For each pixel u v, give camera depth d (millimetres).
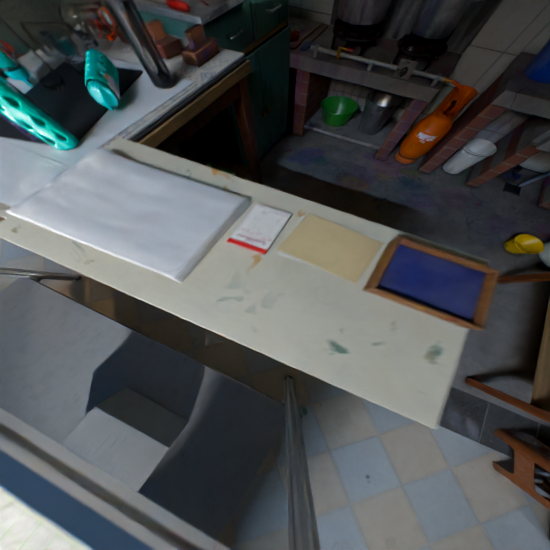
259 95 1054
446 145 1259
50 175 436
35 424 735
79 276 1162
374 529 816
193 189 362
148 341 843
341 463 889
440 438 928
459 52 1104
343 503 842
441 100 1341
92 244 324
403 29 1102
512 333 1102
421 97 1045
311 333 294
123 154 412
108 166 376
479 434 936
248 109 797
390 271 308
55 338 840
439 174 1504
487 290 293
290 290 316
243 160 1283
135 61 596
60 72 561
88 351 825
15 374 791
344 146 1590
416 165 1532
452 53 1107
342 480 869
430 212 1379
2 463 262
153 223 336
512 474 831
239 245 338
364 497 850
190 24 649
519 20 939
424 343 292
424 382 274
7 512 233
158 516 280
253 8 761
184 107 558
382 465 889
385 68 1044
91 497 271
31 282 923
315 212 370
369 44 1117
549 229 1347
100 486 286
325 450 904
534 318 1133
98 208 345
